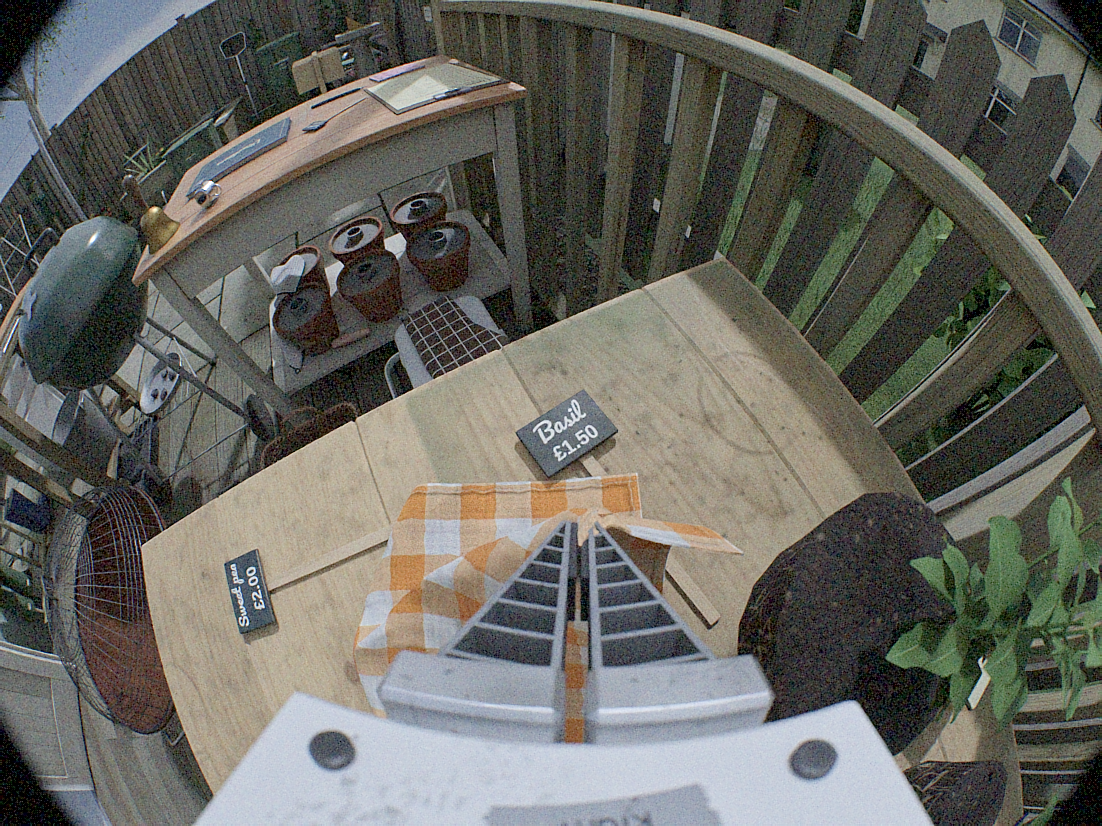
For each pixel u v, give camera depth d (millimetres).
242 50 1937
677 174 433
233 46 1850
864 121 181
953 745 114
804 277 647
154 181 1592
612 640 65
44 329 300
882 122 169
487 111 596
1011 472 338
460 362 761
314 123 564
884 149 180
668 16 300
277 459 845
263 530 218
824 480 232
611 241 663
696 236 873
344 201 599
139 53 1044
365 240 991
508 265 993
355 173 567
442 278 989
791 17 345
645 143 839
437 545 215
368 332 969
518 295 1056
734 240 770
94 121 1156
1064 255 163
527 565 94
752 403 261
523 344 285
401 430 254
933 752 118
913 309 454
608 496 228
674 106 1322
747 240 392
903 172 178
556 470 233
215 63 1862
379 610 196
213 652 171
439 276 979
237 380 1148
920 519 118
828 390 265
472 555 168
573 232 772
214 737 137
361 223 1036
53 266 294
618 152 507
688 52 276
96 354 462
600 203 1203
